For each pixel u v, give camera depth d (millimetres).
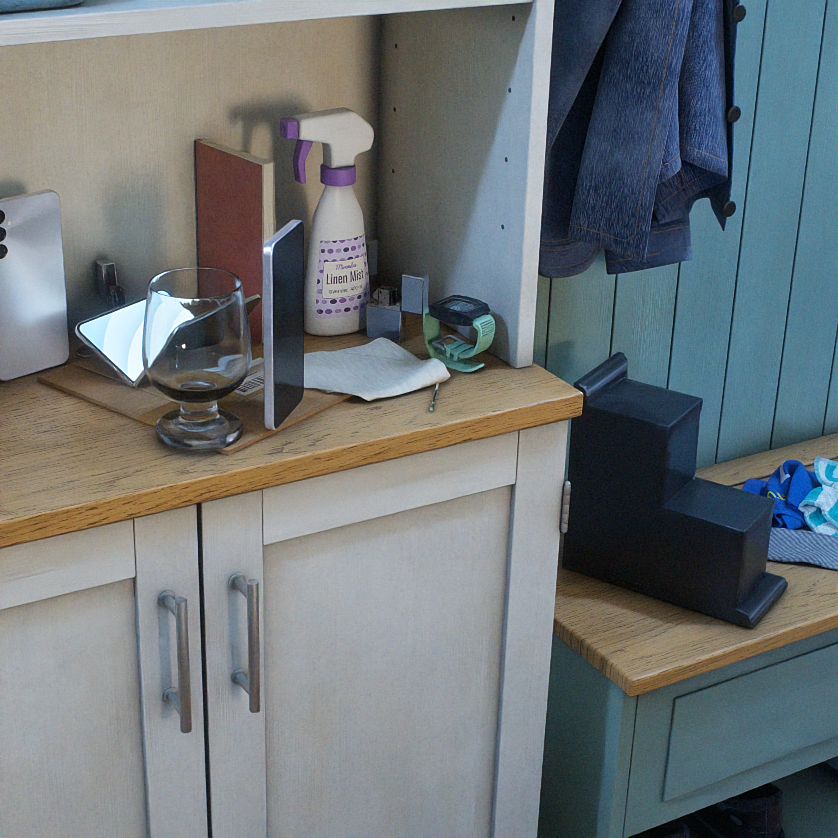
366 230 1722
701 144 1668
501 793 1659
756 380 2107
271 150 1629
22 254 1449
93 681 1359
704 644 1728
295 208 1668
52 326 1497
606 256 1820
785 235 2035
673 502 1772
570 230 1710
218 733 1440
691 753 1785
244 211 1546
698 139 1667
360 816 1578
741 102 1916
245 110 1598
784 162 1987
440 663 1555
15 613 1296
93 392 1455
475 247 1562
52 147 1511
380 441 1398
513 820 1684
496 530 1527
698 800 1830
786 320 2096
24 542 1260
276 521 1385
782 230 2029
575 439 1793
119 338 1501
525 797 1680
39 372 1503
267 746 1484
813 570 1879
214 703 1425
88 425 1401
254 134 1613
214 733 1438
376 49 1646
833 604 1810
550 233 1764
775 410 2149
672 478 1769
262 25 1573
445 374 1500
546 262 1792
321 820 1554
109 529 1304
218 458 1350
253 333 1585
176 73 1547
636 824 1789
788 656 1814
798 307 2096
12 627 1300
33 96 1484
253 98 1598
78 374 1491
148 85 1537
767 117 1945
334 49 1622
